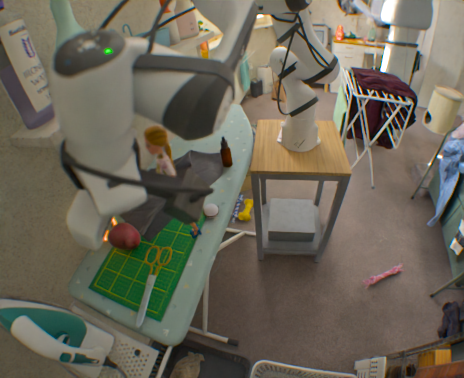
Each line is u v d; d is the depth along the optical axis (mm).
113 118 197
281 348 1025
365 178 1778
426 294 1065
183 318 415
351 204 1613
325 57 607
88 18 430
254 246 1472
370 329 1012
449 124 2004
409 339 921
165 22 364
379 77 1315
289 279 1289
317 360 955
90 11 427
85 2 402
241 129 864
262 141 970
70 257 515
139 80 228
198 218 313
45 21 326
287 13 468
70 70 145
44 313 293
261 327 1115
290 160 865
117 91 180
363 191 1685
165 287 462
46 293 436
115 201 247
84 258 528
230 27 270
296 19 473
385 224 1453
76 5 382
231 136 837
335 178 817
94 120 183
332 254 1363
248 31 276
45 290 434
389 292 1130
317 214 1428
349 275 1250
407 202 1553
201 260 504
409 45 1417
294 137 869
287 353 1003
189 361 970
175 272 485
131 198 258
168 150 400
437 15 1687
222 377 944
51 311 318
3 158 322
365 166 1877
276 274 1322
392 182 1713
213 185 667
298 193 1746
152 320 414
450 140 1027
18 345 333
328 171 804
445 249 1229
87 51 151
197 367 947
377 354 912
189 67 227
